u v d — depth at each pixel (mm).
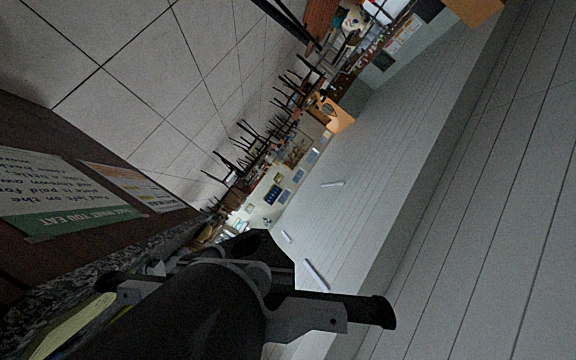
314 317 68
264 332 62
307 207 4802
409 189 1698
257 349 52
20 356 153
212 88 1484
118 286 84
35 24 511
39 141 399
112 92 813
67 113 714
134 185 519
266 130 5338
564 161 1079
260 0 937
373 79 6307
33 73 567
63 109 694
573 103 1221
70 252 213
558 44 1585
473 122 1845
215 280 58
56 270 186
